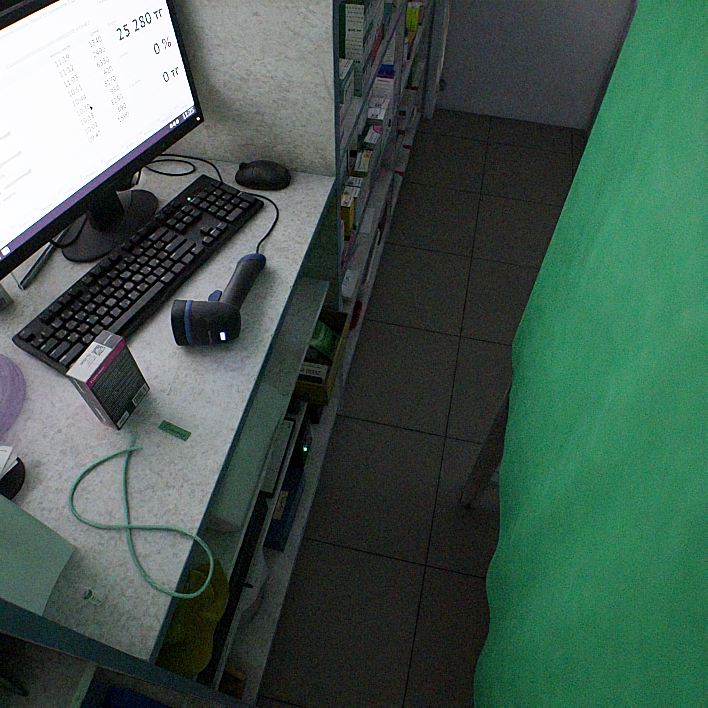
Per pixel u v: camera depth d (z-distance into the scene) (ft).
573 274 2.246
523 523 2.170
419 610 4.726
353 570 4.918
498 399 5.952
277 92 3.050
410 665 4.477
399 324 6.531
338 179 3.503
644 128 1.626
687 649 0.873
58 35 2.292
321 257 4.022
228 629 3.268
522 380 2.931
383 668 4.463
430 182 8.058
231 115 3.233
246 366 2.604
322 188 3.357
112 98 2.649
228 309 2.558
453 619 4.684
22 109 2.286
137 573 2.057
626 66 1.922
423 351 6.309
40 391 2.513
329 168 3.385
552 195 7.927
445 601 4.769
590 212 2.192
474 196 7.888
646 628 1.010
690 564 0.893
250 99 3.121
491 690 2.078
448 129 8.850
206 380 2.557
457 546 5.046
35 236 2.570
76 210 2.714
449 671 4.451
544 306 2.777
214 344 2.676
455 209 7.719
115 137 2.753
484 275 6.998
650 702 0.959
